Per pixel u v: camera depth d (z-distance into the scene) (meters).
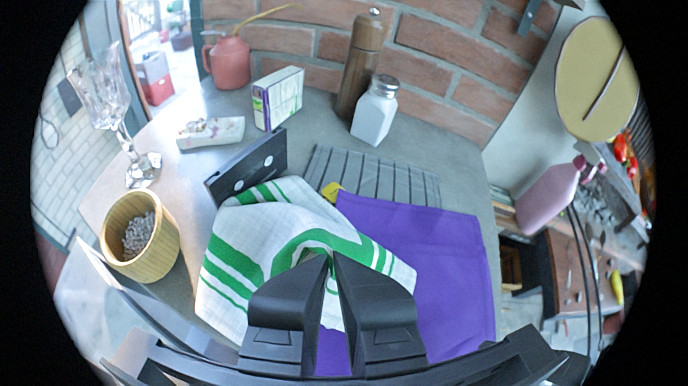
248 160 0.192
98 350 0.097
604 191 0.717
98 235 0.150
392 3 0.257
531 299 1.043
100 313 0.137
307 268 0.099
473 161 0.345
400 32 0.287
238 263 0.177
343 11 0.283
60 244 0.448
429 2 0.237
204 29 0.342
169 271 0.161
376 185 0.271
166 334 0.182
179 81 2.008
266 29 0.330
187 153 0.255
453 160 0.335
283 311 0.060
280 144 0.226
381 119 0.281
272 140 0.209
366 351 0.052
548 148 0.329
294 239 0.137
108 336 0.123
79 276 0.148
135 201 0.156
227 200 0.185
